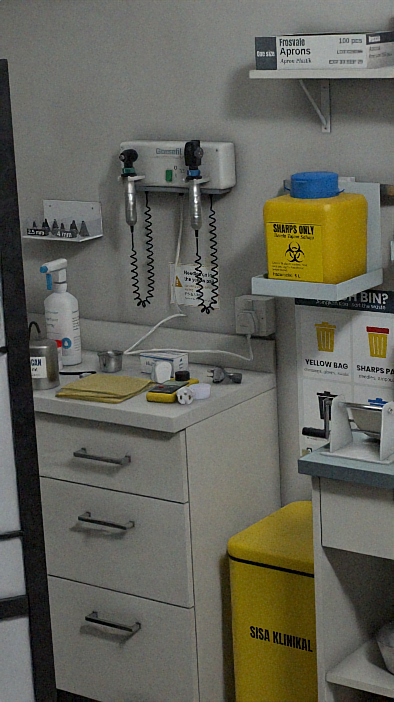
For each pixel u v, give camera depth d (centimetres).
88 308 384.8
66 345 369.4
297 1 329.6
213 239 357.1
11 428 226.8
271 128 340.8
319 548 294.9
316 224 310.0
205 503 335.4
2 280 220.7
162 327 371.3
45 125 379.5
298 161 338.6
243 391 343.7
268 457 355.7
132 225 357.2
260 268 351.2
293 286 315.7
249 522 351.6
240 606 332.7
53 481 350.4
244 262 353.4
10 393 225.6
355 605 309.1
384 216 329.0
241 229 351.8
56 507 351.7
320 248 310.9
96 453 340.5
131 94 361.6
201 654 340.2
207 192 348.0
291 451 357.8
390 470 280.2
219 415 336.6
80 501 346.8
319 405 350.0
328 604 299.4
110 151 369.2
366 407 287.3
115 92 364.3
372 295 335.2
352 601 307.8
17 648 234.7
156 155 353.6
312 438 353.3
